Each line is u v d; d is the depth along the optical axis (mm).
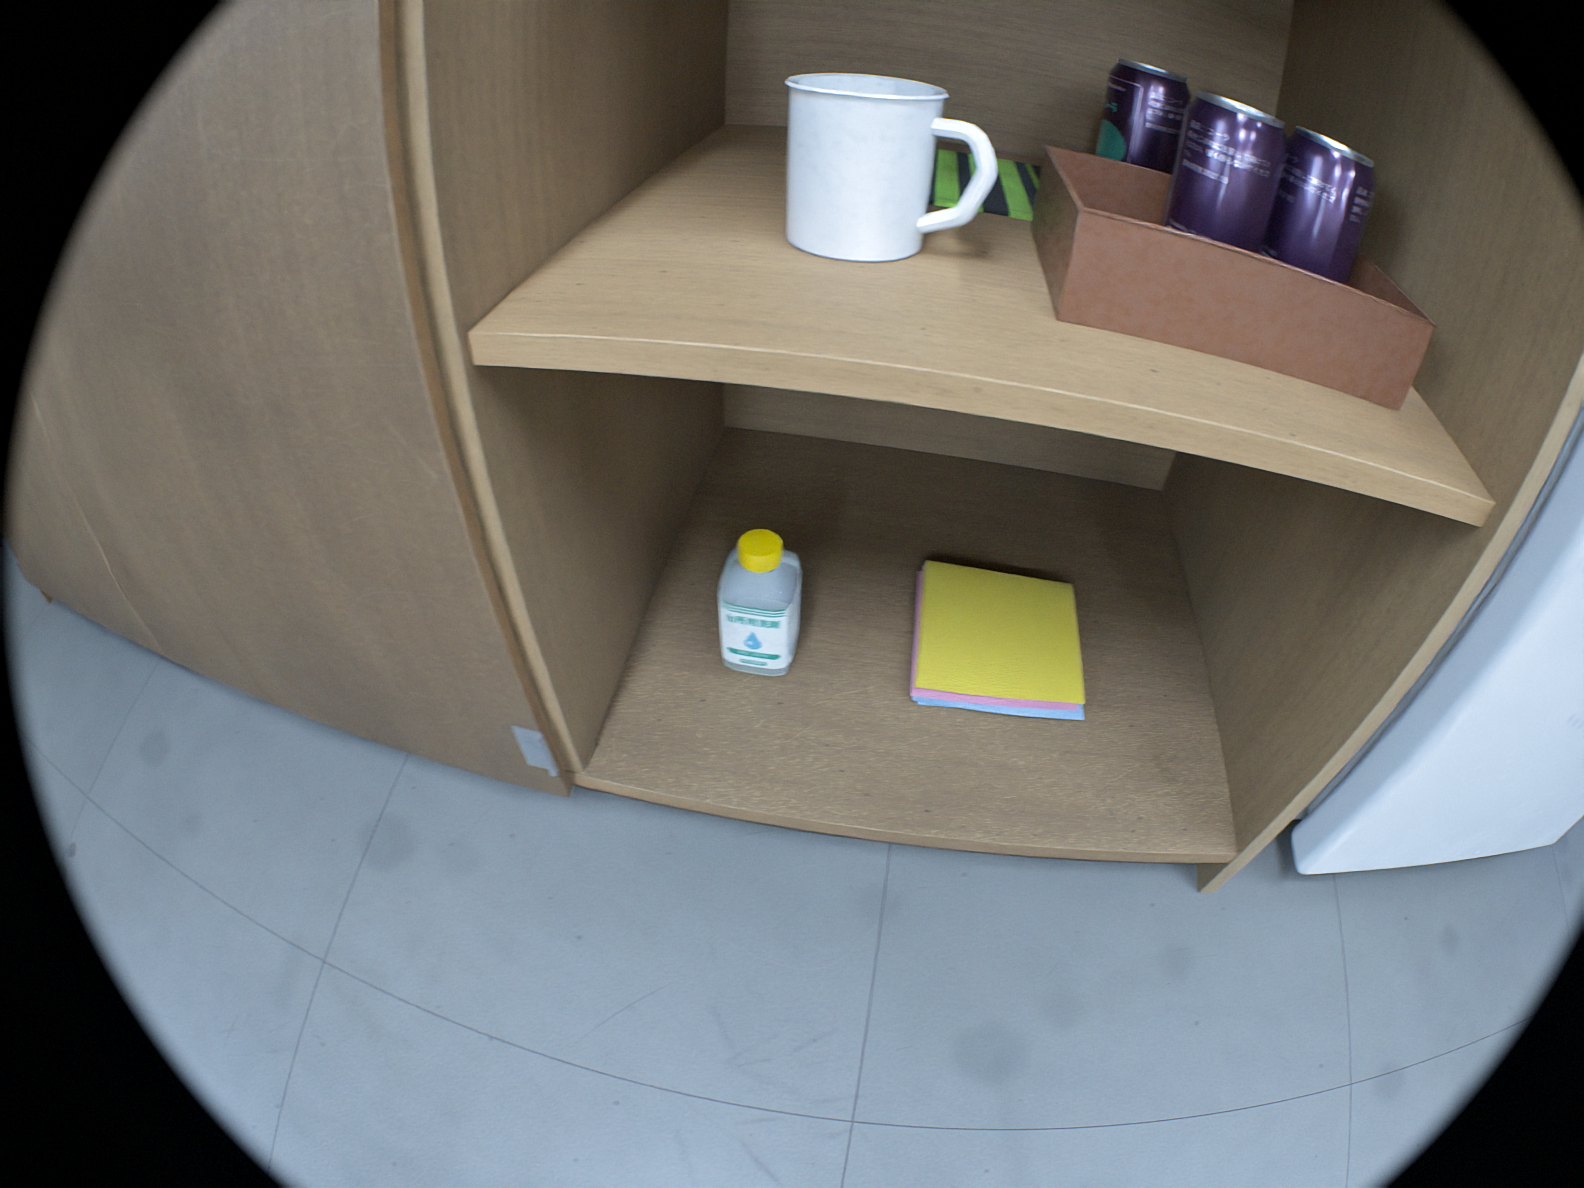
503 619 417
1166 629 701
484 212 296
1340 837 491
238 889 484
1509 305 257
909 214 365
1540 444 241
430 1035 440
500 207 309
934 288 359
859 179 342
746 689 626
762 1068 465
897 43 567
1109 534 797
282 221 242
